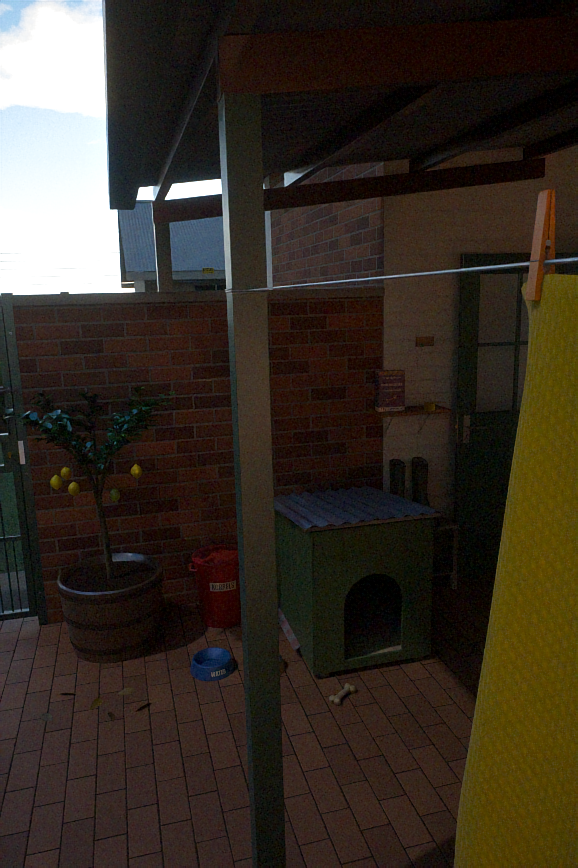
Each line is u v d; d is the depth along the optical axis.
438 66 1.424
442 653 3.369
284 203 3.596
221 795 2.443
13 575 4.533
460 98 2.502
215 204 3.503
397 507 3.303
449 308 4.057
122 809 2.388
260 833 1.662
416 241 3.918
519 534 0.465
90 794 2.465
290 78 1.350
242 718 2.888
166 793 2.460
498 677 0.482
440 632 3.578
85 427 3.482
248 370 1.425
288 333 3.823
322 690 3.079
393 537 3.118
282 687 3.111
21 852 2.212
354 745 2.696
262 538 1.509
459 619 3.716
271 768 1.633
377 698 3.006
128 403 3.538
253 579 1.522
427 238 3.933
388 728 2.796
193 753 2.673
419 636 3.264
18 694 3.110
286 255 5.998
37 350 3.486
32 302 3.421
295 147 2.973
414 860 2.140
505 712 0.481
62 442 3.267
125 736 2.789
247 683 1.599
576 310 0.420
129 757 2.660
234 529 3.968
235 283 1.382
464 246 4.004
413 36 1.398
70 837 2.268
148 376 3.662
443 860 2.137
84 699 3.057
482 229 4.013
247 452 1.460
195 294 3.628
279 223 6.149
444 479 4.280
